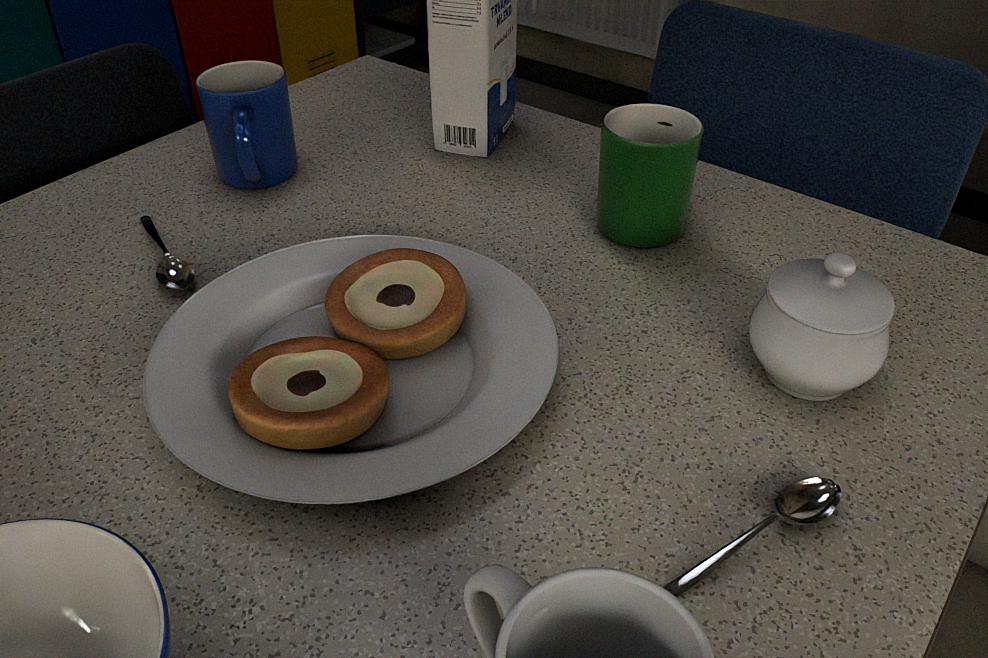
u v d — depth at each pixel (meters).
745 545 0.444
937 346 0.576
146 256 0.665
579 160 0.797
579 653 0.354
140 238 0.687
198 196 0.742
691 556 0.438
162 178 0.770
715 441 0.505
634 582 0.317
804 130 1.004
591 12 2.489
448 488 0.475
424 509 0.463
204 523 0.455
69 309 0.609
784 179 1.041
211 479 0.447
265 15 2.188
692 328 0.592
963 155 0.905
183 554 0.438
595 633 0.344
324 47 2.394
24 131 0.844
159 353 0.531
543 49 2.794
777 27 0.983
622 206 0.652
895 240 0.686
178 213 0.719
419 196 0.741
